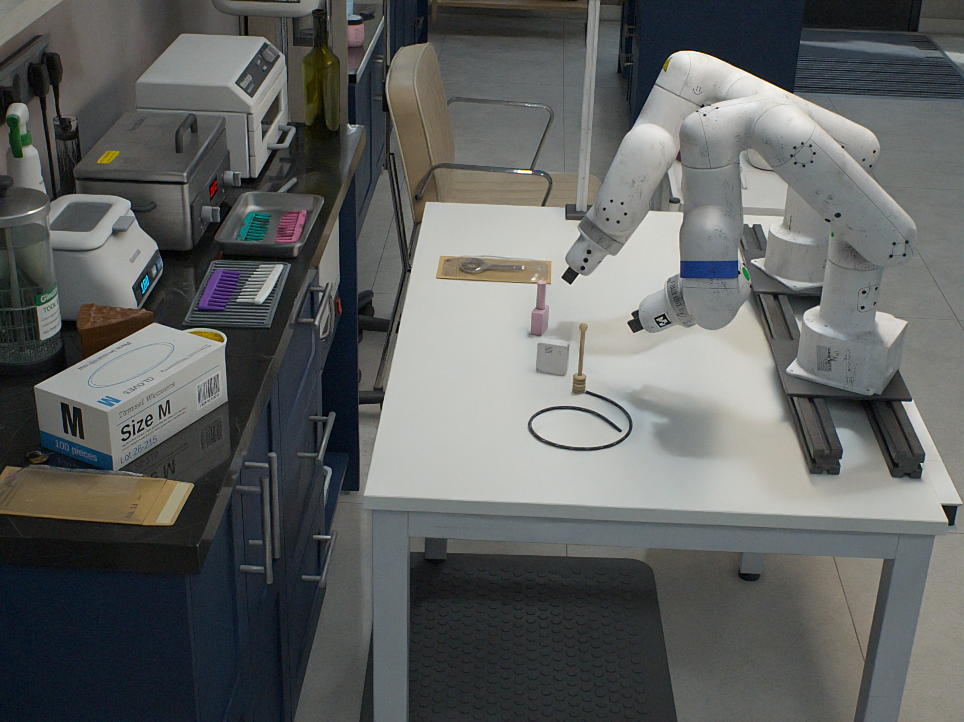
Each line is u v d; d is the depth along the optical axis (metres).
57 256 2.068
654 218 2.793
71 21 2.696
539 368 2.193
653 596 3.080
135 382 1.788
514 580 3.107
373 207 5.113
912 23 7.683
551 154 5.695
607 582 3.113
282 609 2.362
